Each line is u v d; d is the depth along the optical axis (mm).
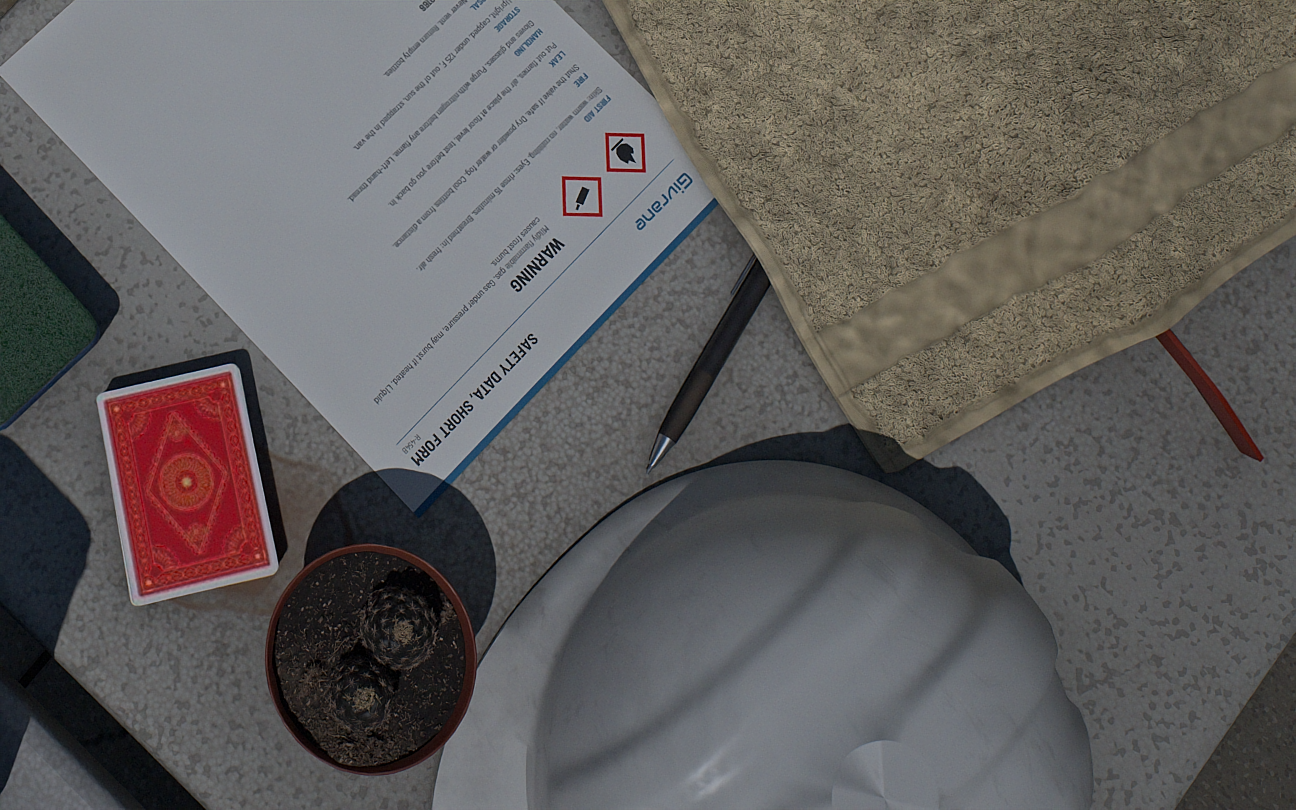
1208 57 870
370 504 844
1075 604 851
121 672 820
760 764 701
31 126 879
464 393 858
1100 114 862
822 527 765
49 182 873
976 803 701
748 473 844
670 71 897
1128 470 868
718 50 900
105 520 836
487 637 832
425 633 749
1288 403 880
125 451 826
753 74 898
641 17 903
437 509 845
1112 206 850
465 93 895
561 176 887
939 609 730
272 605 831
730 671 715
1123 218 850
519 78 898
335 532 840
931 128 890
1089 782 731
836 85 899
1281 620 855
